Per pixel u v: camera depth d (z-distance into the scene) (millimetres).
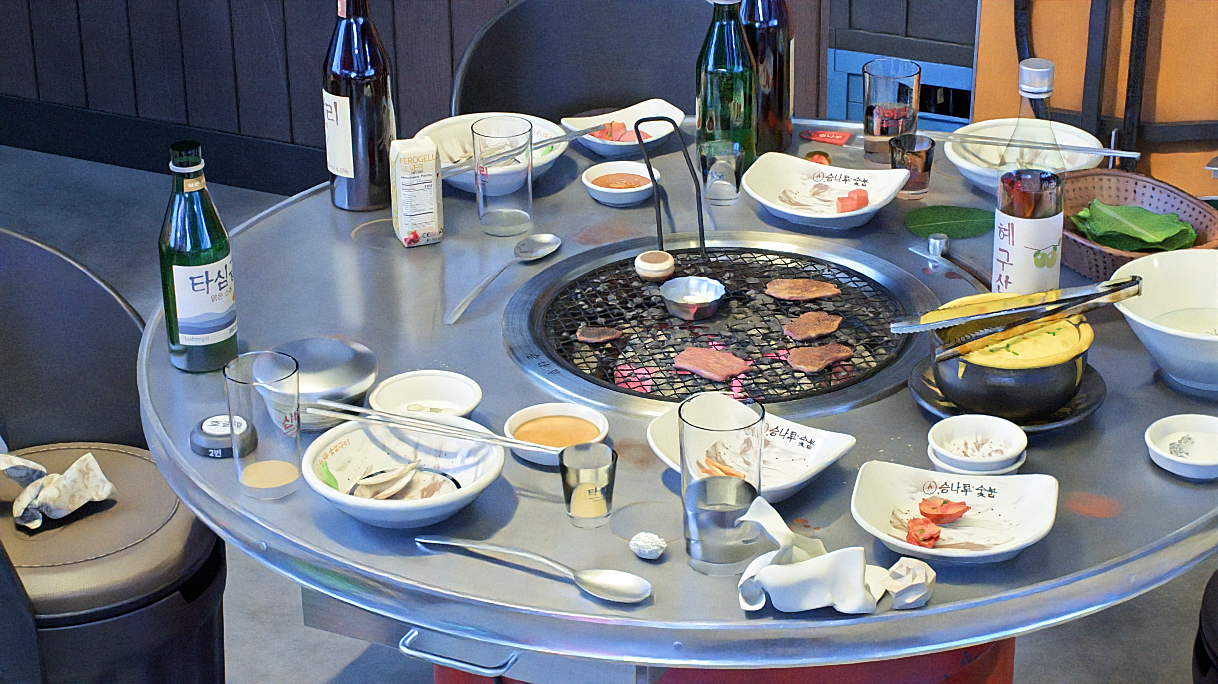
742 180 2750
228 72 4637
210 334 2445
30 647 2648
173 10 4636
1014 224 2471
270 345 2513
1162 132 3376
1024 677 3262
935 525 2149
